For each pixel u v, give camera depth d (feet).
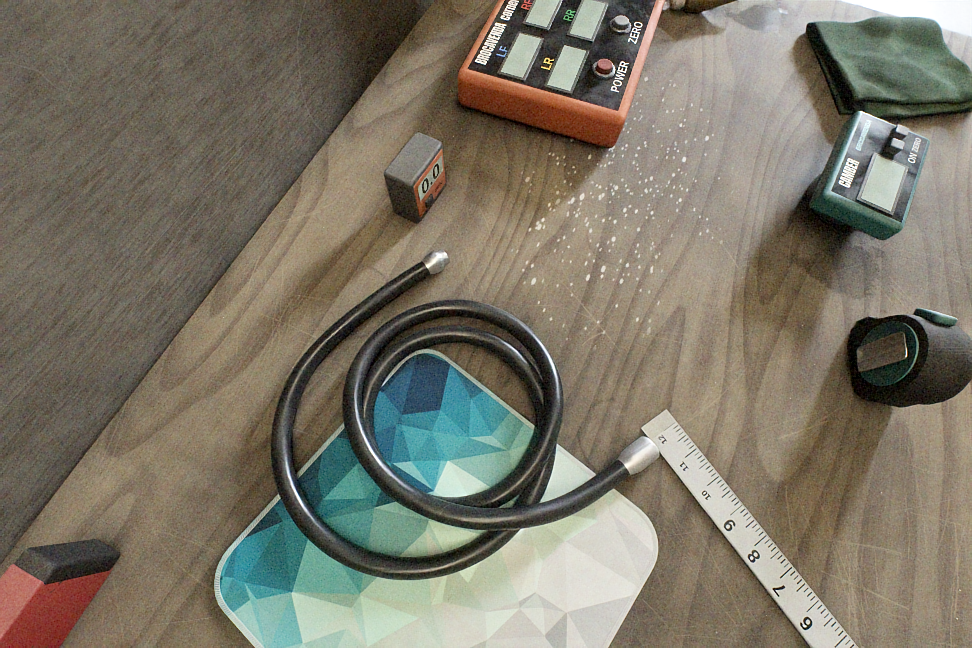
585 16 1.524
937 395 1.038
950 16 6.312
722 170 1.479
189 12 0.962
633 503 1.081
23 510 1.063
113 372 1.143
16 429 0.972
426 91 1.593
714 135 1.537
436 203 1.408
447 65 1.645
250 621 0.965
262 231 1.358
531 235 1.369
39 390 0.985
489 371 1.201
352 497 1.064
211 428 1.132
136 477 1.084
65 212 0.892
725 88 1.624
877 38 1.687
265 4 1.129
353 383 1.086
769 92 1.620
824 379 1.209
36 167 0.818
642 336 1.248
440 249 1.344
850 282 1.325
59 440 1.078
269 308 1.261
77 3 0.779
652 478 1.104
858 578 1.028
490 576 1.006
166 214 1.104
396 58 1.654
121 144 0.940
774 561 1.032
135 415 1.141
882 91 1.554
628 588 1.001
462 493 1.071
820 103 1.604
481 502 1.008
